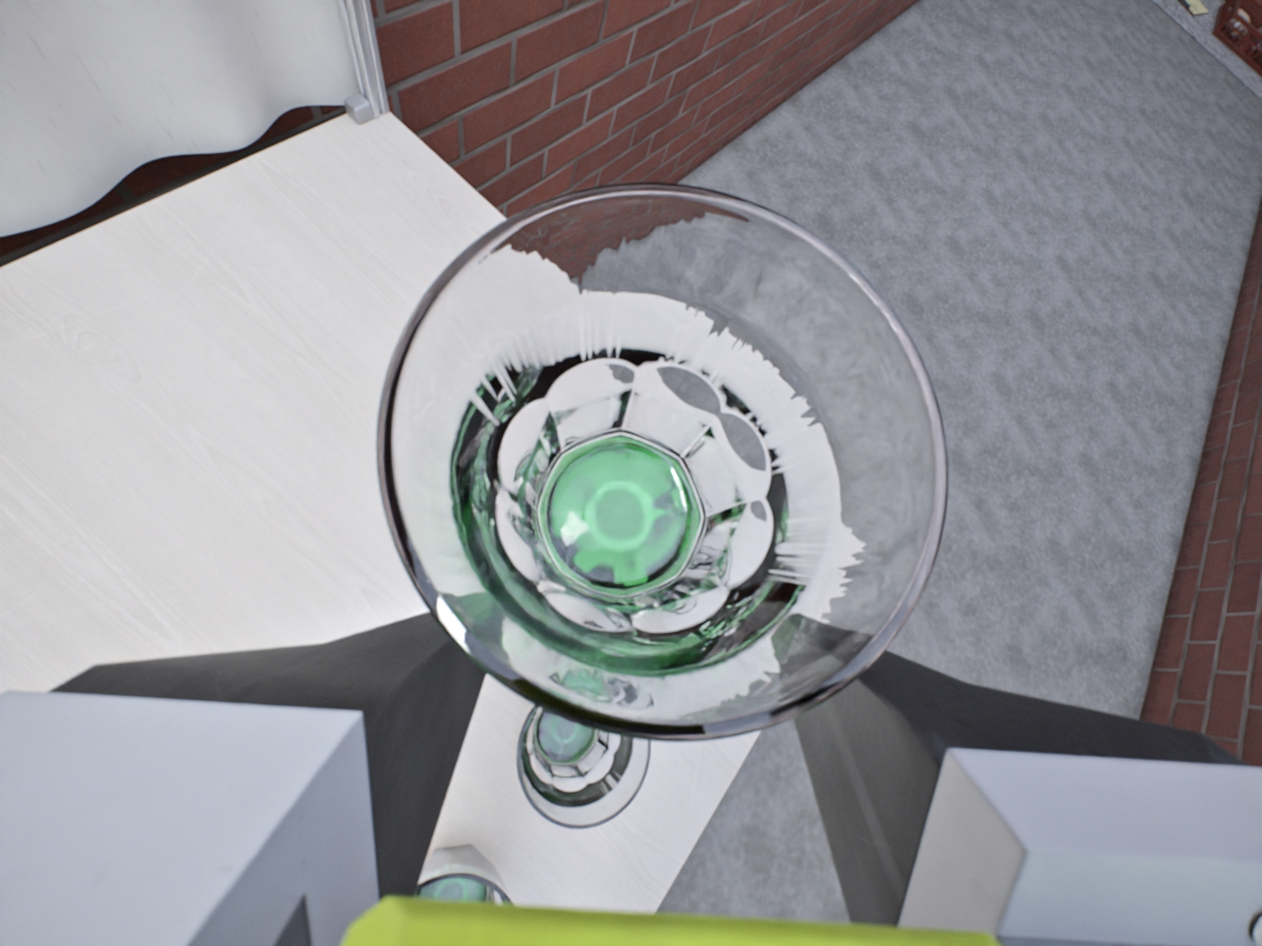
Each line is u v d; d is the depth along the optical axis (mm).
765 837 1121
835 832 76
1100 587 1638
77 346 396
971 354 1810
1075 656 1522
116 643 348
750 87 1563
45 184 397
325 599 390
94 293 410
